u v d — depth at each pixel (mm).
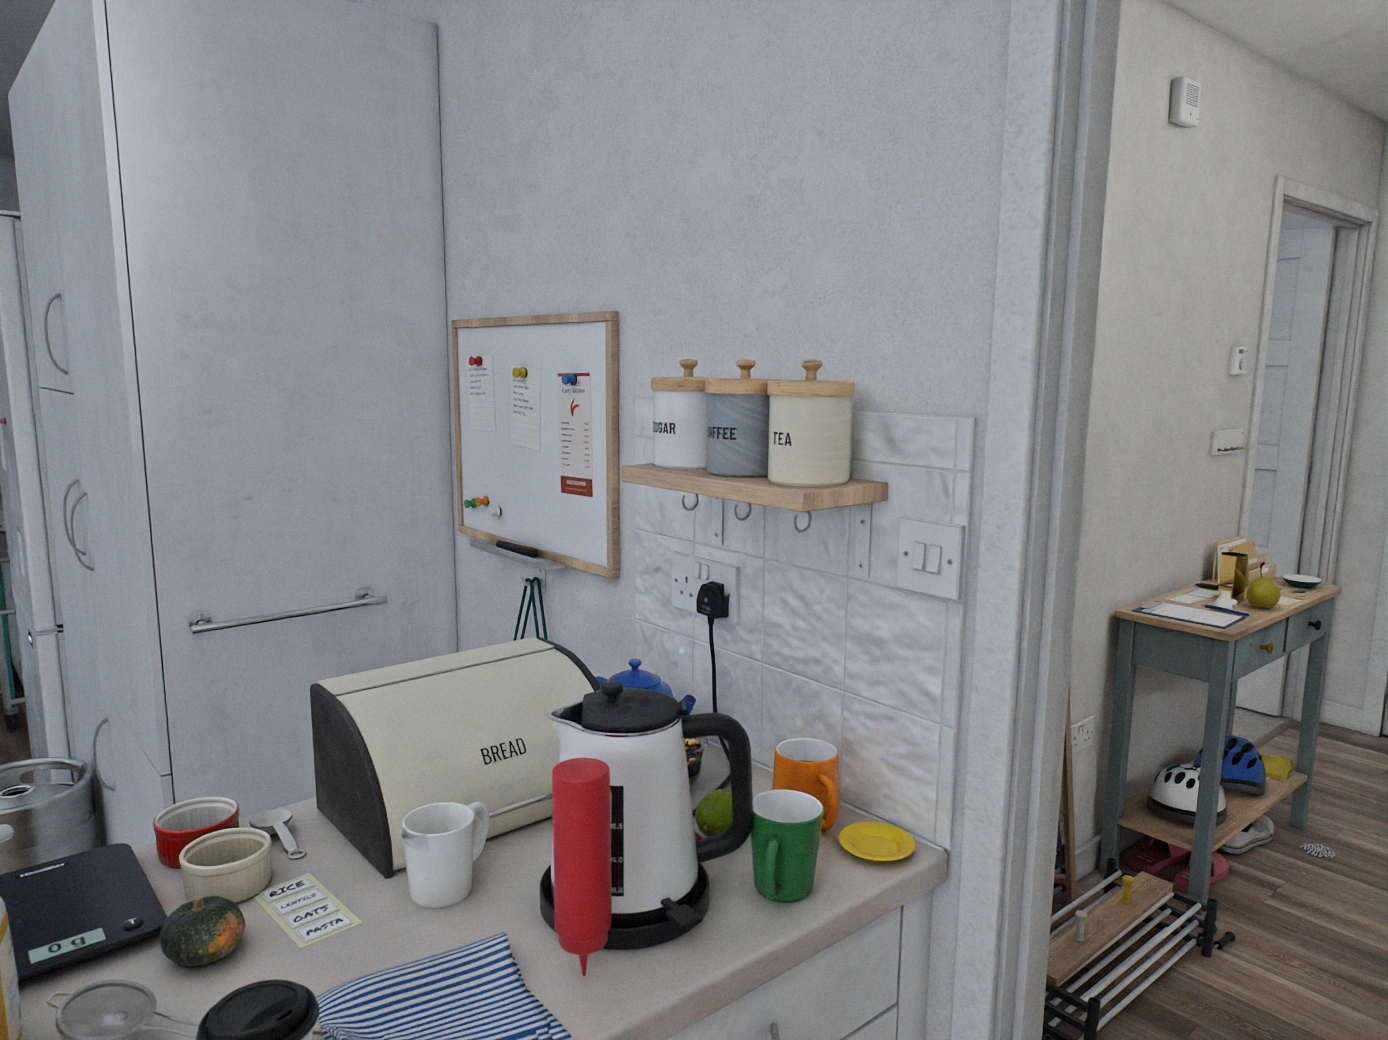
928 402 1099
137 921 945
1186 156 2647
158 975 896
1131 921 2329
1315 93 3173
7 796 2287
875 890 1051
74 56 1696
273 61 1719
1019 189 972
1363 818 3169
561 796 848
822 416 1080
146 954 927
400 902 1019
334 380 1863
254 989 725
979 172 1020
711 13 1306
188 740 1778
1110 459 2595
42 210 2175
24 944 912
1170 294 2694
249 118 1706
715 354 1370
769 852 978
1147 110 2476
